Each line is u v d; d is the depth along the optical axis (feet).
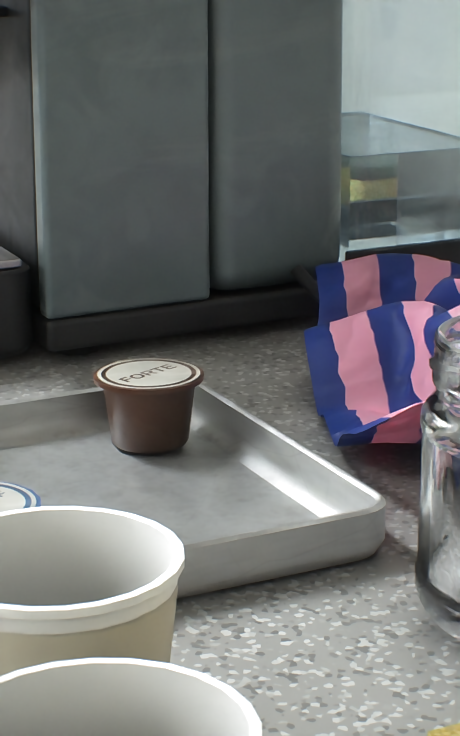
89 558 1.245
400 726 1.330
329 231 2.420
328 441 1.988
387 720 1.340
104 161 2.232
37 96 2.177
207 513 1.745
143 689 1.002
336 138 2.388
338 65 2.358
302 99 2.340
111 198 2.251
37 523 1.240
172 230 2.305
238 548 1.563
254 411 2.096
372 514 1.624
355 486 1.693
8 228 2.369
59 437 1.972
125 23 2.192
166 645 1.152
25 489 1.569
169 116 2.257
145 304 2.318
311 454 1.775
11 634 1.084
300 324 2.485
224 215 2.340
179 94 2.254
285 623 1.515
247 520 1.726
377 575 1.615
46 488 1.815
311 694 1.384
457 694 1.381
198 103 2.271
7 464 1.887
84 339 2.289
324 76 2.346
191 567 1.545
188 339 2.410
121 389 1.869
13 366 2.285
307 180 2.379
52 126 2.185
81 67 2.181
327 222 2.413
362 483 1.690
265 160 2.340
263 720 1.341
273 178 2.353
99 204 2.246
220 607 1.548
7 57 2.277
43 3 2.134
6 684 0.979
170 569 1.134
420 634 1.490
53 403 1.973
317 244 2.414
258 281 2.395
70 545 1.246
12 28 2.243
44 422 1.975
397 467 1.902
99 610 1.080
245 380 2.220
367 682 1.403
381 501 1.644
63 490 1.809
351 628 1.504
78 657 1.092
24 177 2.277
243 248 2.362
